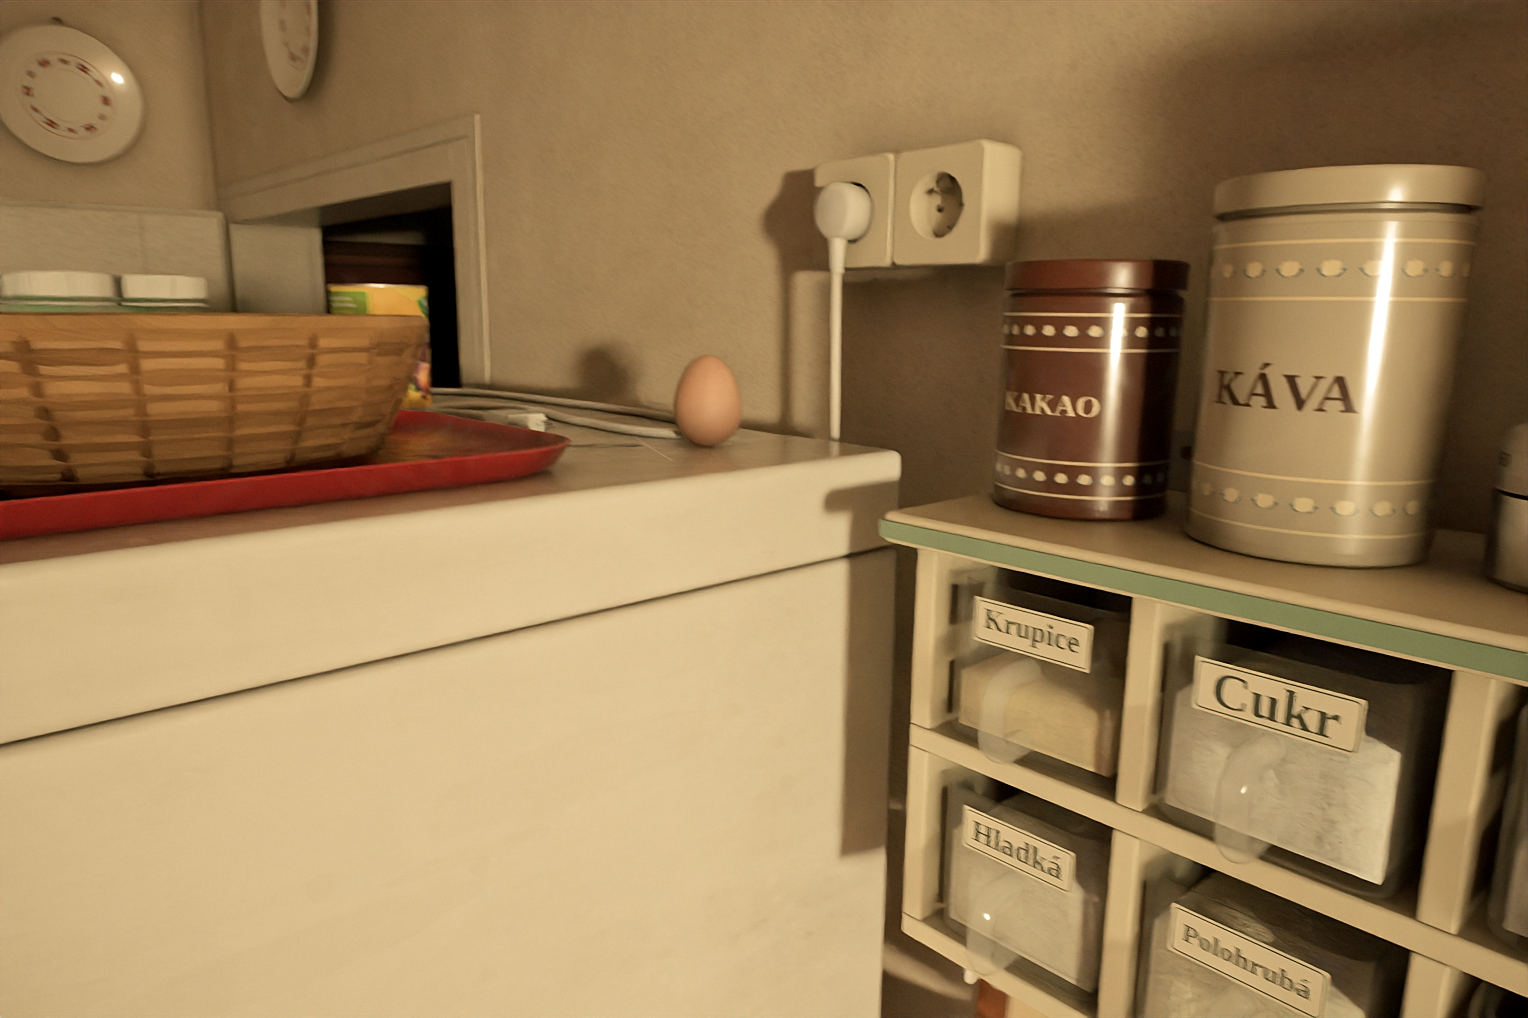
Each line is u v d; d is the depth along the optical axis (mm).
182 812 373
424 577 424
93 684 348
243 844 390
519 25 1027
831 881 640
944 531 477
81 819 351
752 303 818
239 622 377
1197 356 555
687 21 835
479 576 441
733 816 571
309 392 450
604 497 479
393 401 511
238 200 1770
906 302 701
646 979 544
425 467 456
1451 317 384
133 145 1789
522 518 451
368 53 1304
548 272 1044
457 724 444
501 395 948
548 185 1023
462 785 451
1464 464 469
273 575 382
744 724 566
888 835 777
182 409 415
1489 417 460
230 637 375
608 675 496
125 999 370
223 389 422
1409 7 463
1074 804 458
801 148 757
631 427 681
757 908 596
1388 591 366
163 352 401
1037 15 601
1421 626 334
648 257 914
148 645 357
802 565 587
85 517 372
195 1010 387
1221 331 419
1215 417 425
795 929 623
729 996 591
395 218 3401
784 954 619
